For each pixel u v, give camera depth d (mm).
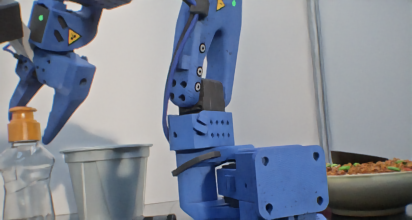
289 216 265
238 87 954
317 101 1029
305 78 1028
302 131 1015
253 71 972
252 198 260
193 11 296
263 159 255
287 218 265
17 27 362
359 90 922
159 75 883
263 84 980
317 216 315
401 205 510
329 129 1023
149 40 879
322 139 1018
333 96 1002
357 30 916
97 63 835
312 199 262
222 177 310
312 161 264
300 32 1030
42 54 410
